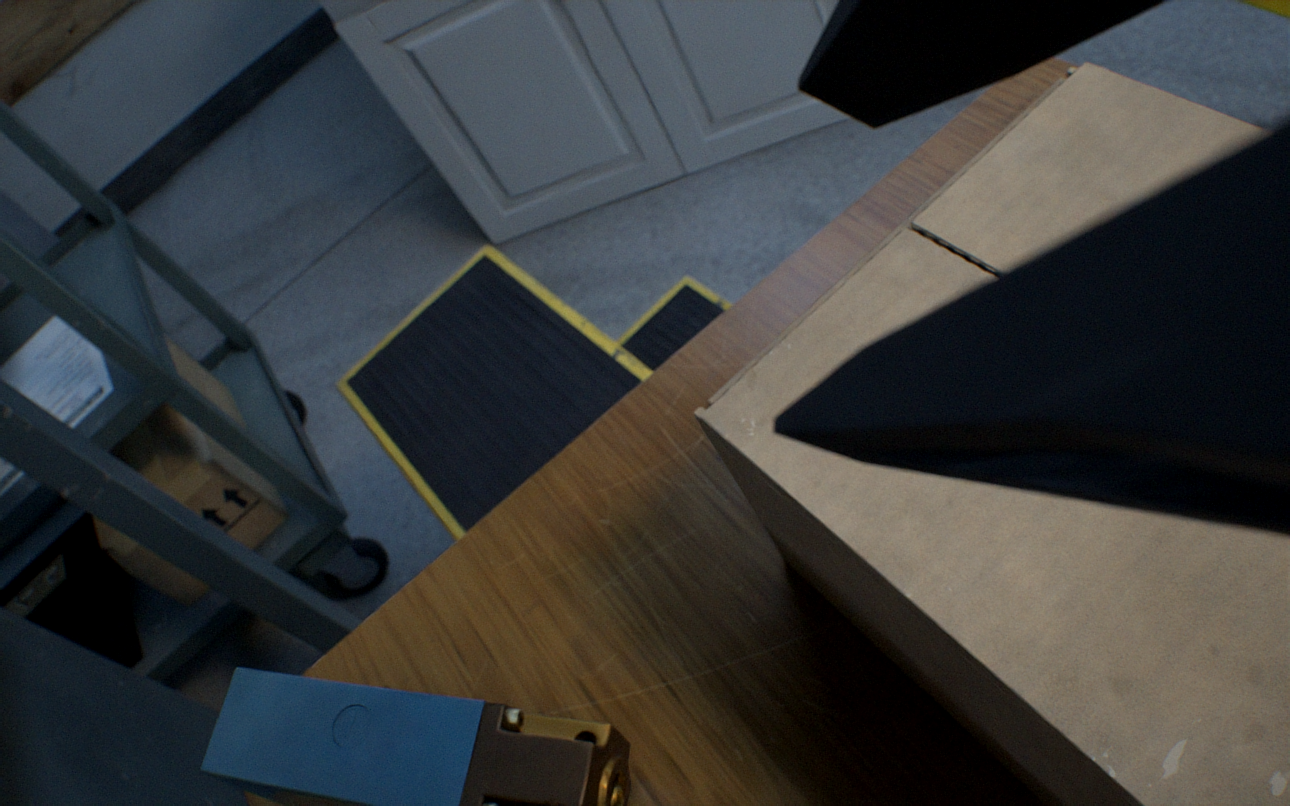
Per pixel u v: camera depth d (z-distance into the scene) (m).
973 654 0.220
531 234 1.764
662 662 0.372
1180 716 0.195
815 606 0.361
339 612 1.141
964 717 0.296
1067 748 0.209
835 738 0.331
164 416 1.314
